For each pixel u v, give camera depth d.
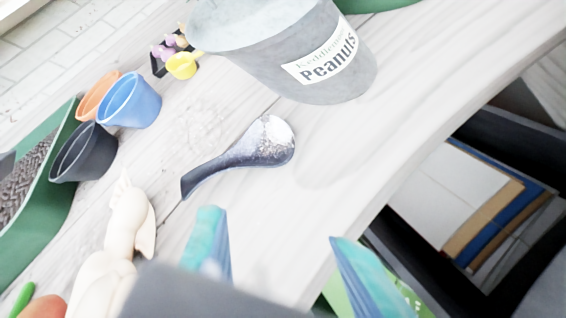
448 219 0.505
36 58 0.621
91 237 0.328
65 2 0.608
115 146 0.427
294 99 0.267
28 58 0.615
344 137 0.224
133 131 0.443
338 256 0.081
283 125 0.250
